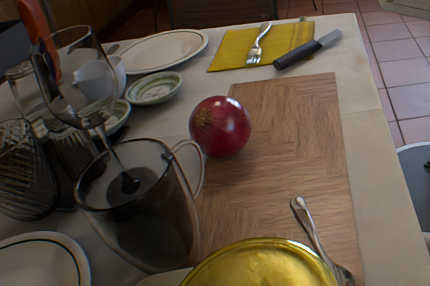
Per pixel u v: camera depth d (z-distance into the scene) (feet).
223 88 1.866
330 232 1.115
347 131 1.568
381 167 1.379
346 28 2.552
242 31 2.516
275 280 0.558
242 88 1.860
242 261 0.583
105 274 0.894
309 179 1.315
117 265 0.930
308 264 0.589
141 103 1.607
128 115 1.512
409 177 3.762
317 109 1.702
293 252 0.606
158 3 10.763
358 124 1.610
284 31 2.504
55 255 0.876
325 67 2.063
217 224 1.116
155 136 1.501
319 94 1.814
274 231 1.108
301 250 0.607
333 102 1.753
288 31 2.503
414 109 5.955
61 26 6.656
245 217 1.150
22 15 1.589
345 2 10.606
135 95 1.722
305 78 1.950
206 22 3.526
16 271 0.825
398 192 1.271
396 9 2.371
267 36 2.434
